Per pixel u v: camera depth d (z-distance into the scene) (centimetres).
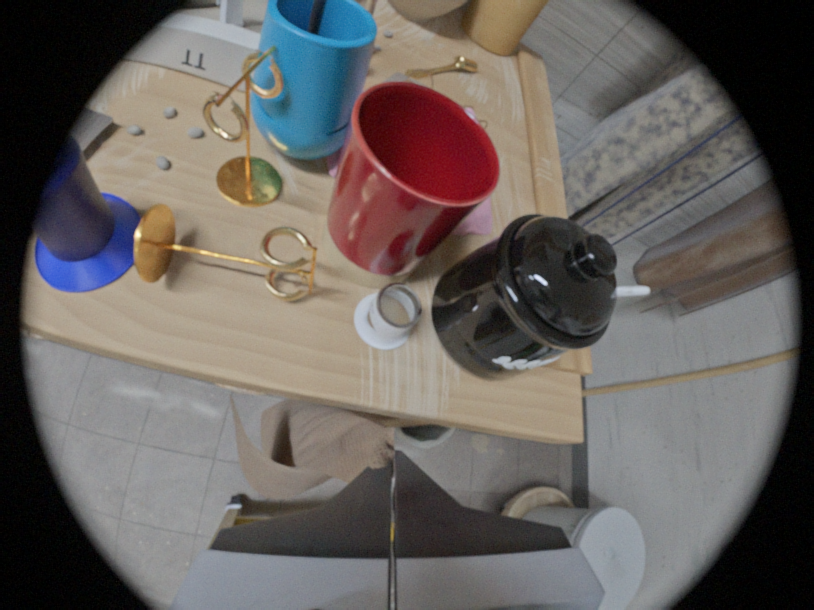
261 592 5.2
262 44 17.8
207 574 5.4
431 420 24.9
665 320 110.3
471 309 20.7
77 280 17.1
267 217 23.7
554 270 17.3
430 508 8.1
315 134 22.1
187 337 19.2
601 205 66.6
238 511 77.1
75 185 13.1
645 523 96.4
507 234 19.1
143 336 18.2
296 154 23.7
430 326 26.0
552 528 7.1
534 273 17.3
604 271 16.8
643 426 107.8
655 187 62.9
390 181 14.9
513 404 26.7
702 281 84.1
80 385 77.9
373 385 22.7
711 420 87.8
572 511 90.6
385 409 22.7
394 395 23.1
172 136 22.7
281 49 17.1
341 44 17.1
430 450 110.6
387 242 18.9
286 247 23.5
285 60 17.6
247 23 26.0
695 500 84.7
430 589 5.5
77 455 72.4
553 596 5.3
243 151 24.6
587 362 30.0
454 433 115.9
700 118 40.8
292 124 21.1
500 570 5.9
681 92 40.5
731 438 80.8
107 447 76.4
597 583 5.4
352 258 21.7
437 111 19.2
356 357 22.9
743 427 78.5
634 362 117.8
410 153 22.1
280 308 22.0
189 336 19.3
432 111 19.3
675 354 103.9
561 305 17.1
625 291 19.3
